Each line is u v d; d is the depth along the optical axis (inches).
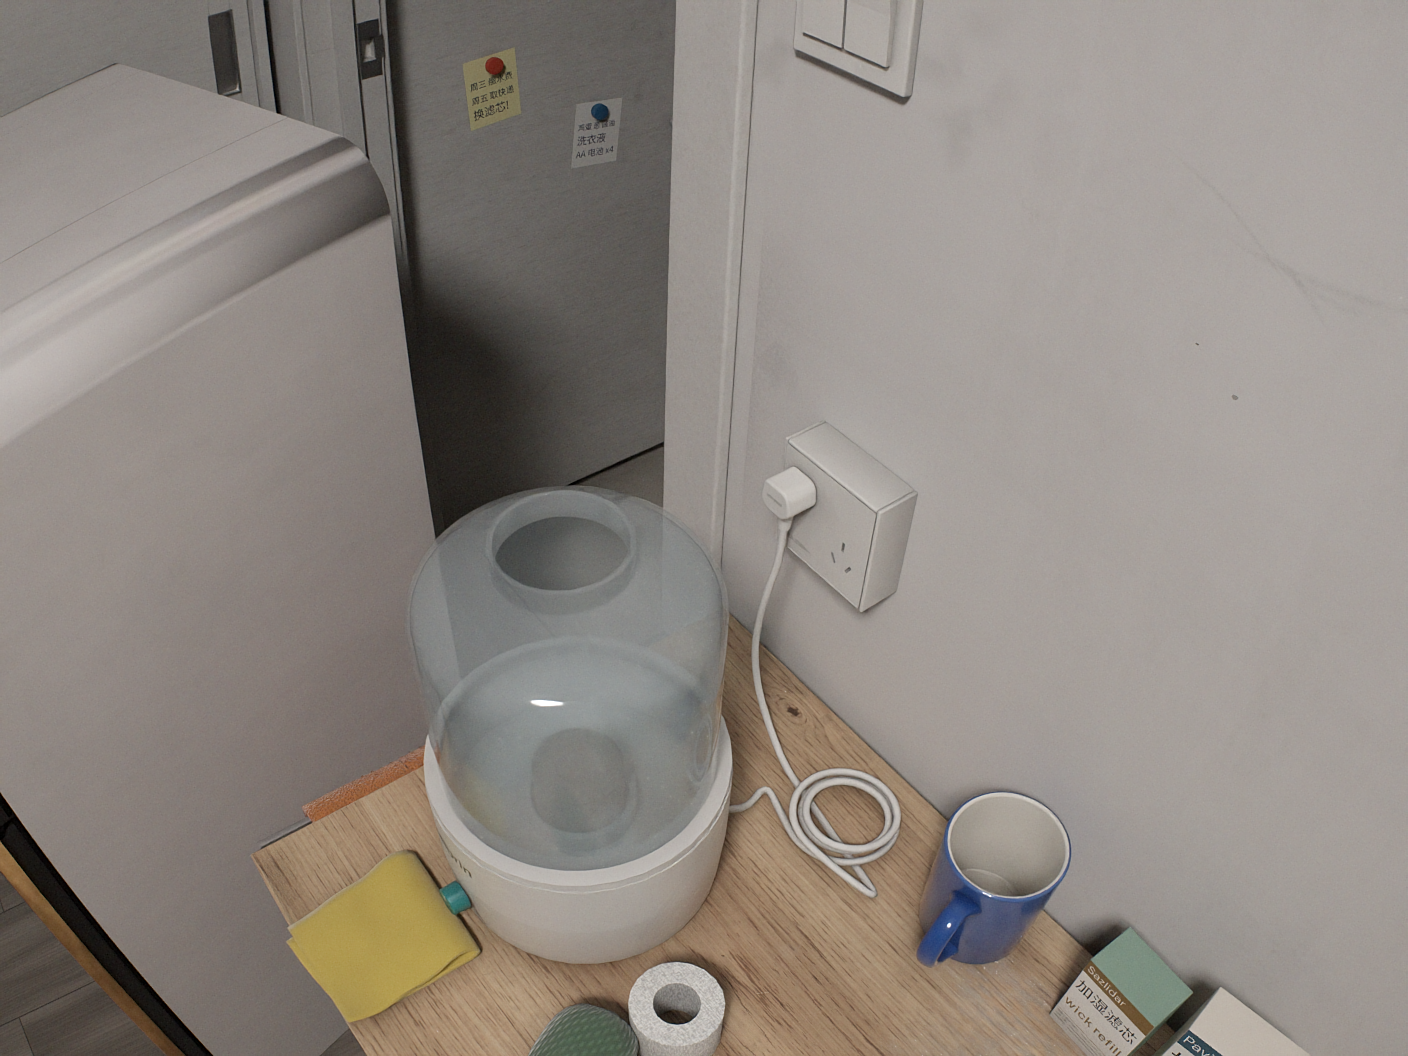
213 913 40.99
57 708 30.52
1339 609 18.03
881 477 27.15
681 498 35.44
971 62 20.11
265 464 34.43
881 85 21.87
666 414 34.11
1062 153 19.36
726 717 32.64
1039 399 22.46
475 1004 25.57
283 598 37.74
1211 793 22.34
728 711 32.81
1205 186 17.15
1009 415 23.35
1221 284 17.72
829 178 24.84
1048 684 25.61
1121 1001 22.87
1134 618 22.54
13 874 30.88
